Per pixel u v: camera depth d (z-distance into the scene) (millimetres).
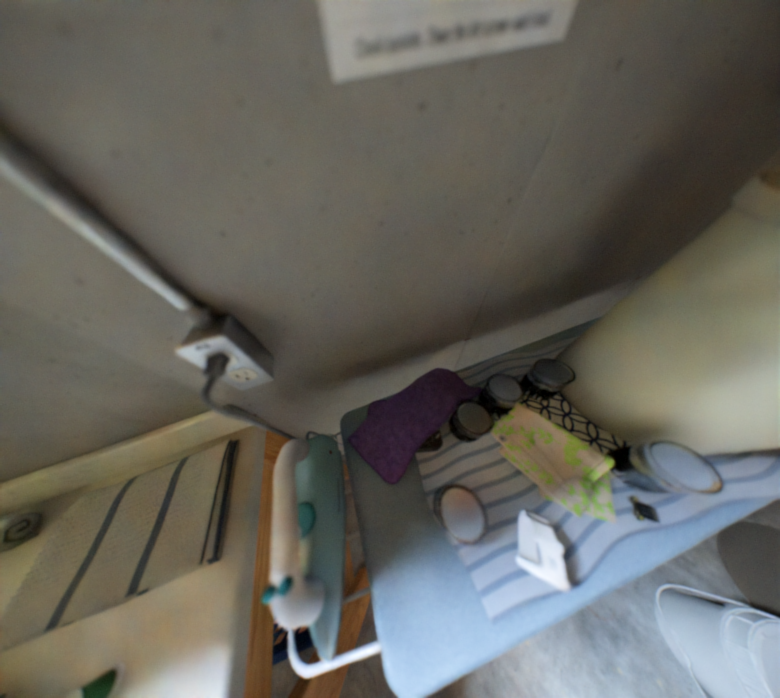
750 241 167
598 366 296
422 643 213
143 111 120
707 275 191
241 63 118
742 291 171
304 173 164
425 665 204
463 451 329
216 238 177
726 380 193
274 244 196
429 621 222
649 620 669
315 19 116
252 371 254
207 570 278
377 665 689
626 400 272
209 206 160
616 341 271
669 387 229
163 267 181
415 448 295
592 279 461
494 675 645
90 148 123
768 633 499
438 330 411
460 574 242
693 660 576
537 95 175
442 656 206
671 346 218
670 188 318
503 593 227
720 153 297
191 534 291
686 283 205
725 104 240
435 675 200
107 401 273
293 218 185
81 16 96
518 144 199
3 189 124
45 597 268
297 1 110
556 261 365
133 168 134
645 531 242
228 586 264
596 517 252
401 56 135
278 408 437
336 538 267
